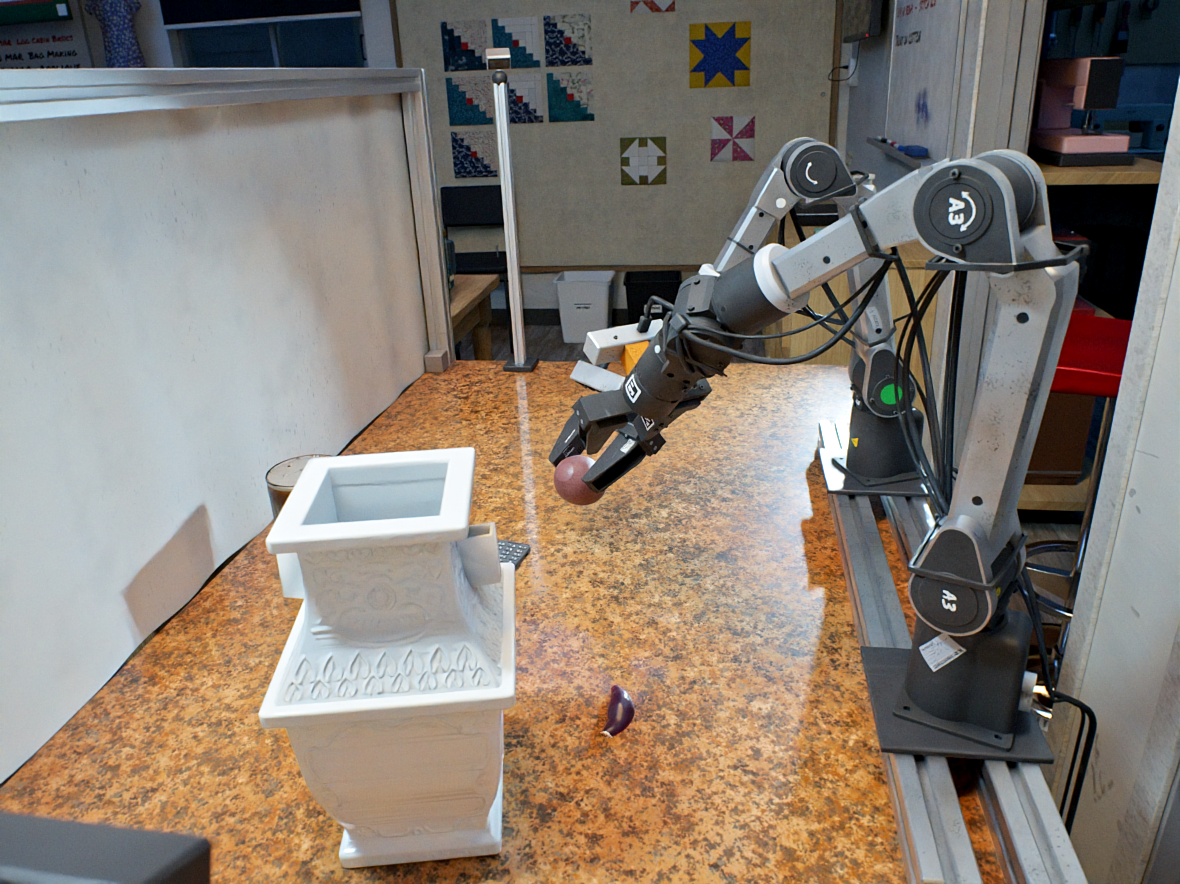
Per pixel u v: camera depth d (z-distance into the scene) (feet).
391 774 1.917
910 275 7.695
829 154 3.029
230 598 3.186
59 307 2.541
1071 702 2.233
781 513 3.630
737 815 2.161
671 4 13.467
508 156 5.071
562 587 3.172
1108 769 4.118
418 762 1.907
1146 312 3.775
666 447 4.318
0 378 2.321
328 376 4.294
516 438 4.504
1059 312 1.770
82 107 2.410
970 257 1.778
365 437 4.601
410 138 5.155
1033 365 1.823
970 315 7.172
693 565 3.276
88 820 2.217
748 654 2.762
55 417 2.533
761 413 4.691
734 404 4.834
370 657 1.820
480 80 14.359
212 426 3.330
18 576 2.391
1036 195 1.878
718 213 14.609
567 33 13.869
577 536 3.520
